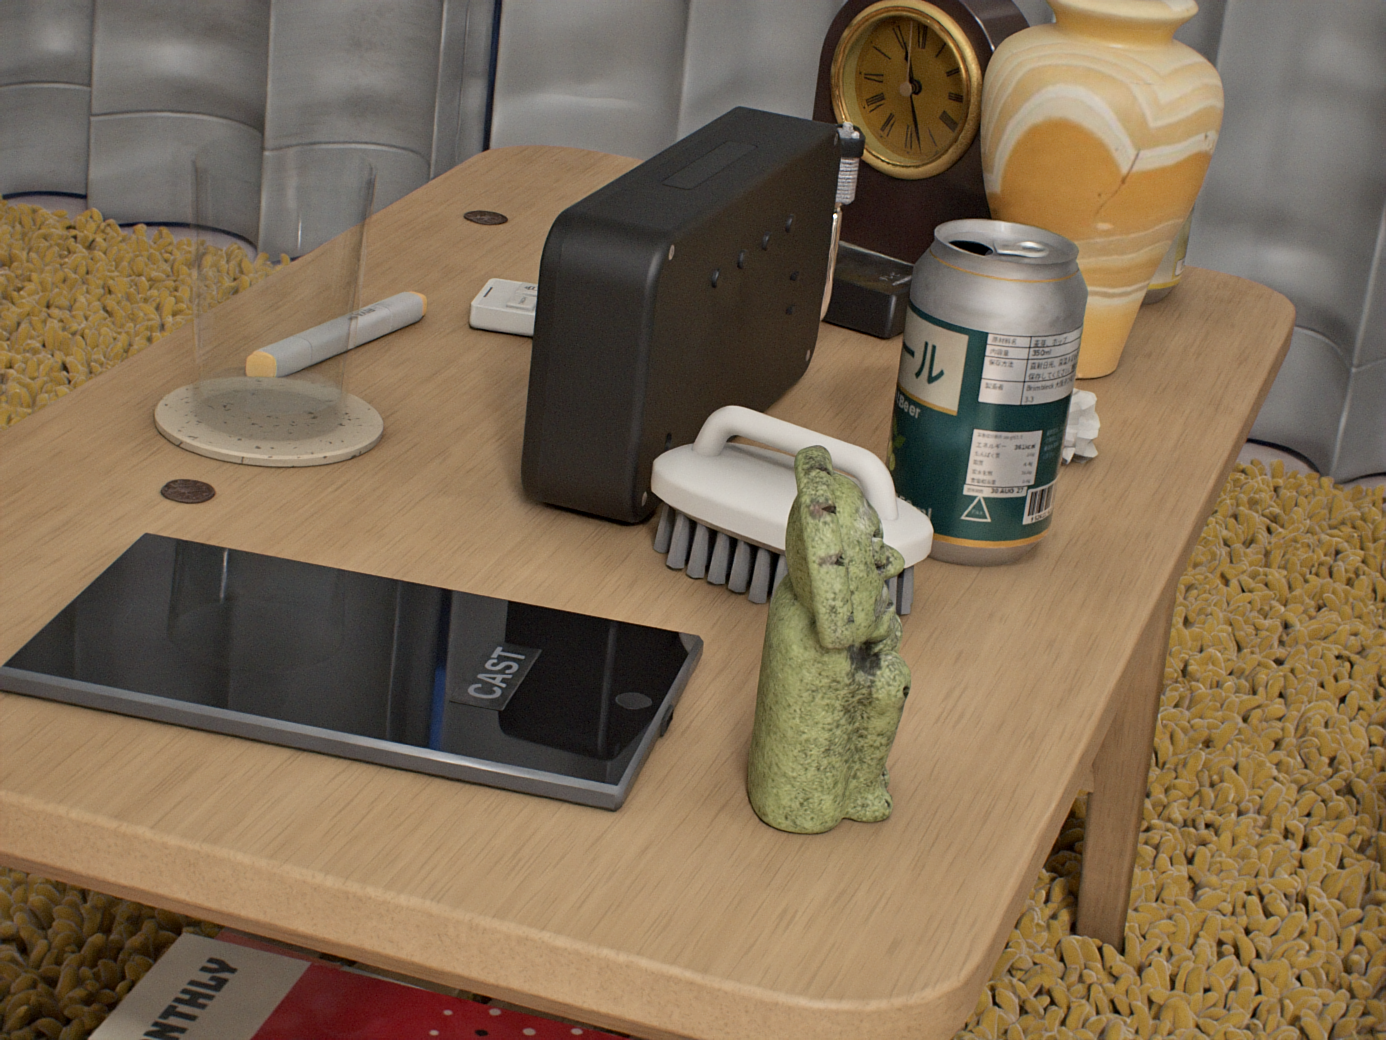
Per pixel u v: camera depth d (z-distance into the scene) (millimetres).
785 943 864
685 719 993
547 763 933
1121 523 1203
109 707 949
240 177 2652
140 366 1246
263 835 889
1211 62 2332
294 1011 1211
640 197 1137
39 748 924
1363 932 1659
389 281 1386
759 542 1076
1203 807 1809
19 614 1012
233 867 879
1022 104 1304
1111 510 1215
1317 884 1723
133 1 2591
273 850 881
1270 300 1513
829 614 886
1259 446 2474
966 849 930
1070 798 1000
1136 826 1596
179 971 1230
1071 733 1016
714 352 1178
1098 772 1586
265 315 1323
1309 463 2449
